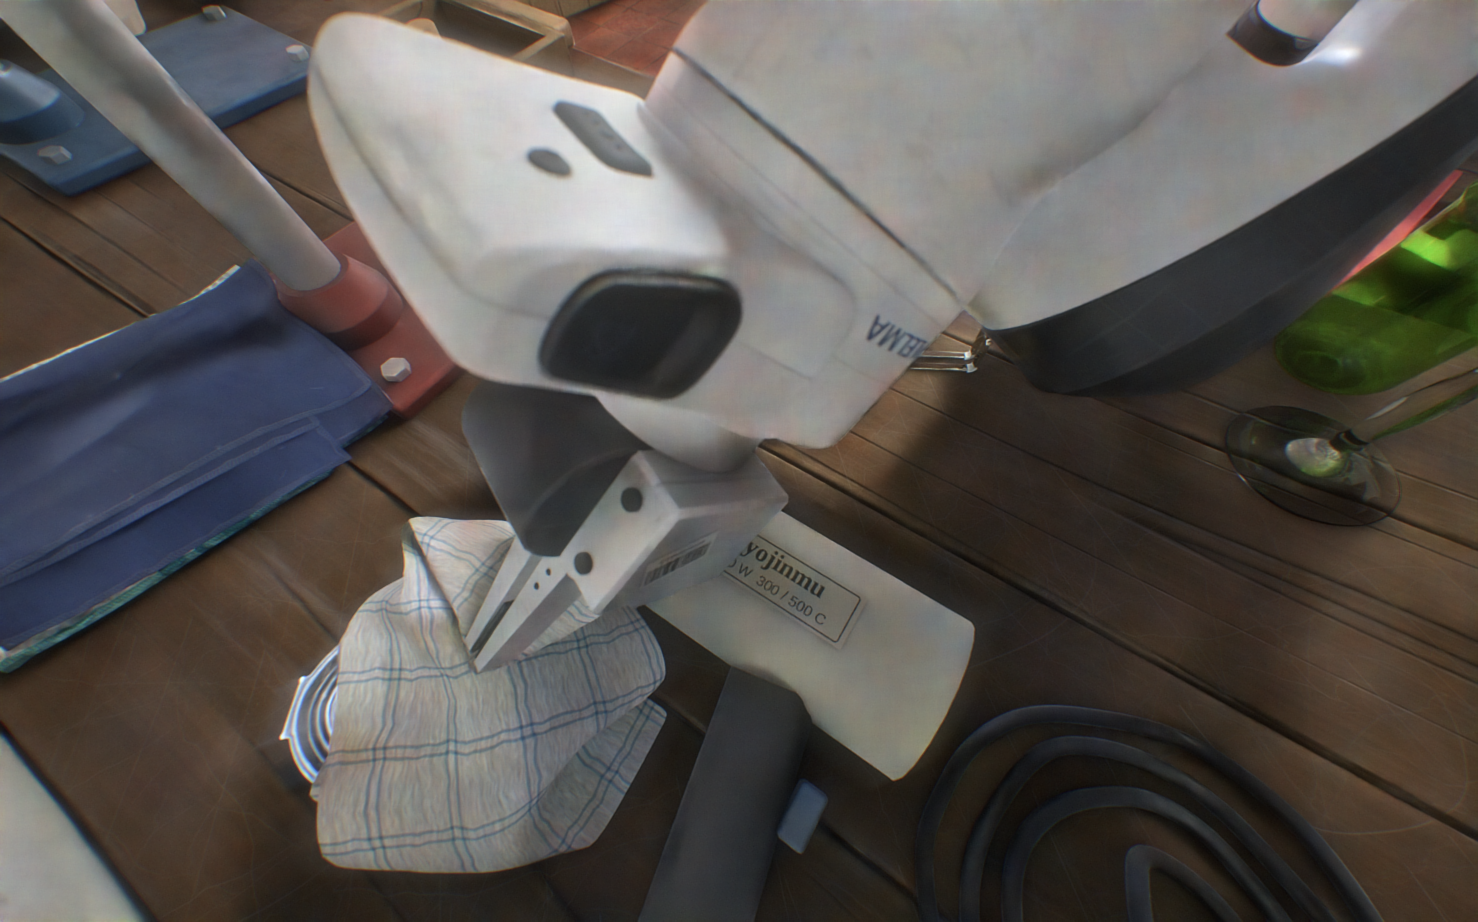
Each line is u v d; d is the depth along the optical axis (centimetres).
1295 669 24.7
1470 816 22.1
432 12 53.2
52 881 20.8
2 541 25.3
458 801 19.5
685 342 8.6
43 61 52.9
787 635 19.6
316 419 29.8
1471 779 22.7
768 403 10.6
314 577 27.6
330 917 21.0
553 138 7.9
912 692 18.3
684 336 8.6
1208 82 14.1
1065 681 24.5
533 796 20.3
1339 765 23.3
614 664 23.4
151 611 26.9
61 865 21.5
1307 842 21.3
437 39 8.8
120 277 38.7
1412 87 13.1
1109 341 16.4
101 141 44.2
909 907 20.7
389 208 6.5
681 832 18.7
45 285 38.3
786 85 8.6
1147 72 8.9
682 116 9.6
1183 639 25.3
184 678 25.4
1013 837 21.5
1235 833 21.5
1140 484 29.3
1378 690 24.3
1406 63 13.2
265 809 22.7
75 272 39.1
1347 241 13.9
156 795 23.2
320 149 46.4
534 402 12.8
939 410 31.9
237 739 24.0
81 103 46.9
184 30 53.2
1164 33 8.5
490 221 6.0
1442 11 12.9
